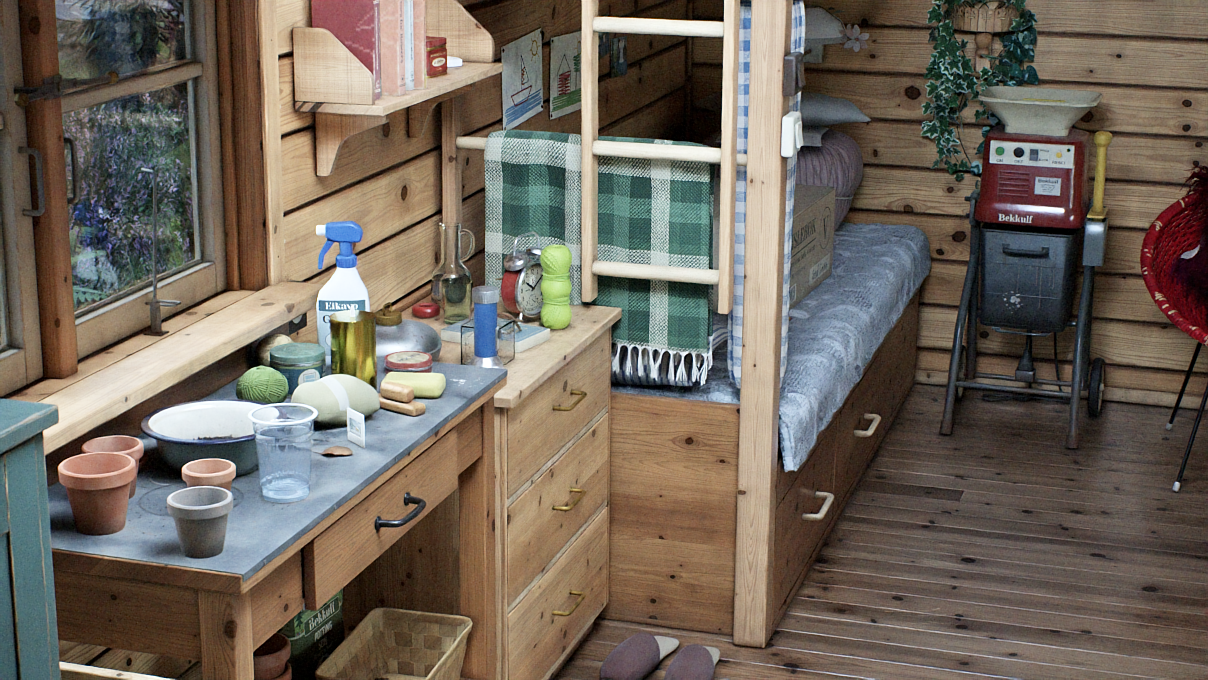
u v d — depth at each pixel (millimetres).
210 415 2965
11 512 2061
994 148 5504
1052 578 4612
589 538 4115
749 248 4001
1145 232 5817
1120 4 5671
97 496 2597
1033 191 5499
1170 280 5399
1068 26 5730
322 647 3440
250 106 3374
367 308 3379
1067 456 5465
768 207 3967
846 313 4937
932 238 6009
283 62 3481
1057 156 5440
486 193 4164
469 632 3449
